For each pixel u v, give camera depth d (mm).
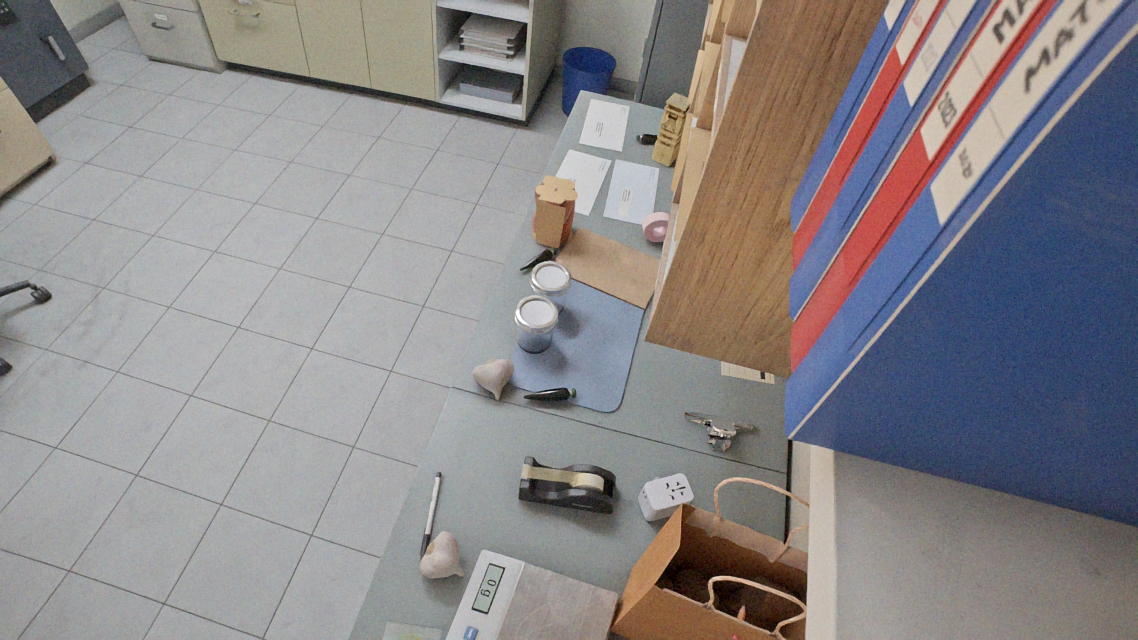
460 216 2557
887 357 242
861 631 250
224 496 1724
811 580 286
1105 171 159
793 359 335
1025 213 175
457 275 2355
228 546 1638
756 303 652
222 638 1492
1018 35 178
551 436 1010
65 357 1935
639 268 1260
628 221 1350
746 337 699
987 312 210
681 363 1131
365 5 2587
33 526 1597
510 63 2737
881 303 231
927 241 204
